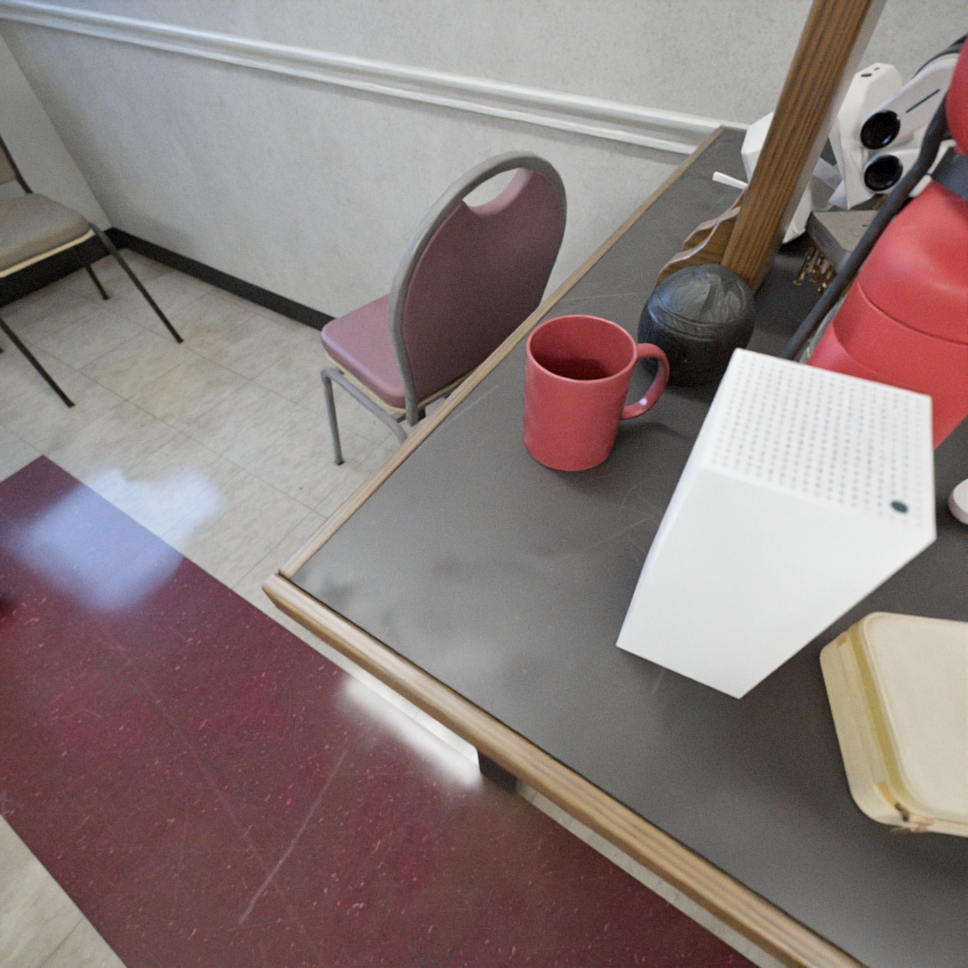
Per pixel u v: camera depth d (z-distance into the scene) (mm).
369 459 1669
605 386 367
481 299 993
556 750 309
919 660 280
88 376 1951
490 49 1047
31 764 1146
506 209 859
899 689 272
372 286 1737
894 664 280
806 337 348
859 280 300
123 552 1475
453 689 332
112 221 2429
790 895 266
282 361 1980
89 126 2003
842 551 199
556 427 402
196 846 1048
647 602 289
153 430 1770
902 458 200
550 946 944
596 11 913
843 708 305
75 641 1317
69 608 1373
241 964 938
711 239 523
